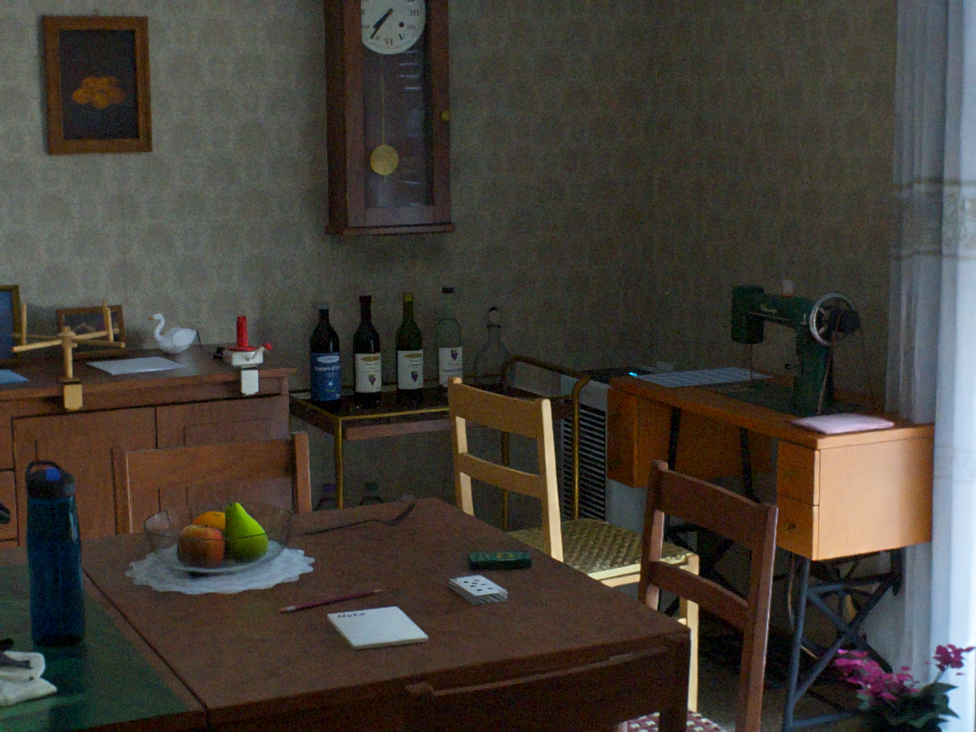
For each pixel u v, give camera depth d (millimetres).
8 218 4230
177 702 2098
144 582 2614
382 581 2615
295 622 2416
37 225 4263
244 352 4048
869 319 4153
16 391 3821
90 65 4254
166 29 4333
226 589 2578
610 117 4924
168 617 2444
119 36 4275
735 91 4595
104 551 2800
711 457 4462
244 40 4425
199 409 4024
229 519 2658
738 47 4566
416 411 4239
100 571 2683
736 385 4302
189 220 4430
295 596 2541
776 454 4554
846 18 4142
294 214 4551
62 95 4236
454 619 2424
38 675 2188
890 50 4003
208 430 4038
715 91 4682
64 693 2132
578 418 4437
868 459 3718
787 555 4544
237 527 2655
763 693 4306
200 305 4475
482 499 4920
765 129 4484
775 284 4498
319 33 4510
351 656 2269
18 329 4153
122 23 4266
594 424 4686
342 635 2347
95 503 3945
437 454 4837
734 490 4751
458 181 4745
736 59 4579
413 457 4806
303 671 2211
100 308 4274
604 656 2320
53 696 2121
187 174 4410
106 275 4356
